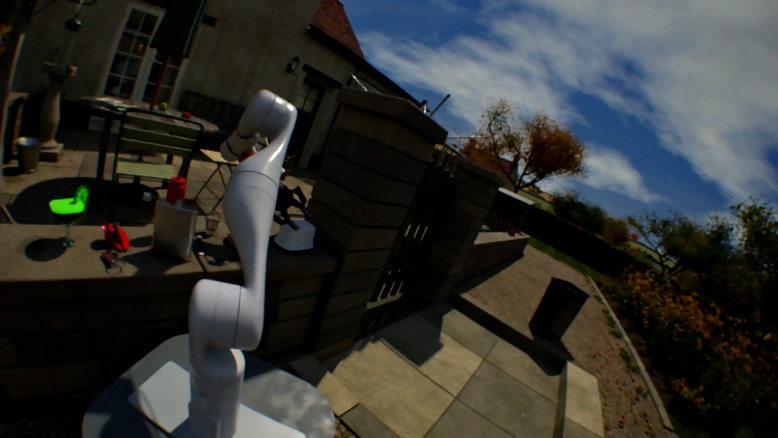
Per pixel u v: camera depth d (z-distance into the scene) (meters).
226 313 0.319
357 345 1.470
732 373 1.210
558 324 2.214
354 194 1.036
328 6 9.562
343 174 1.053
